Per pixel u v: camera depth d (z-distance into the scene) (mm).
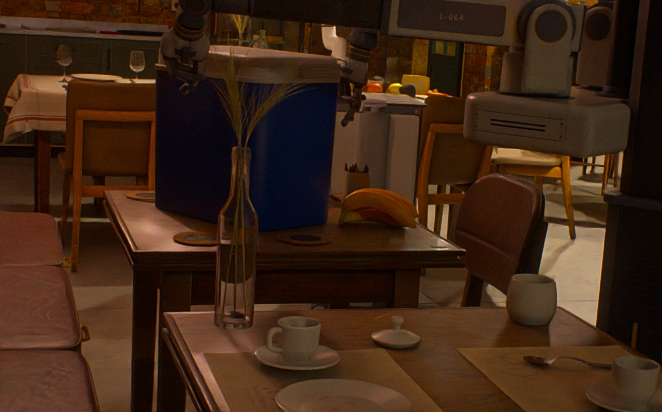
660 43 2115
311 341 1625
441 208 6035
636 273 2164
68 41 8273
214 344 1732
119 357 4052
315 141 2618
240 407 1476
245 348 1721
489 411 1516
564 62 2117
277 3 2135
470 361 1720
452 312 1989
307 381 1531
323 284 2510
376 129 4388
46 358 2542
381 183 4431
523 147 2098
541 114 2065
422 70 11708
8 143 8314
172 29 2233
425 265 2477
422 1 2133
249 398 1511
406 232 2651
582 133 2022
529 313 1924
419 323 1909
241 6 2140
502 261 2843
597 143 2040
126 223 2569
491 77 9768
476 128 2146
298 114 2565
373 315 1941
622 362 1569
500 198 2934
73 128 5134
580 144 2026
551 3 2120
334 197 2975
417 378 1631
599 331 1925
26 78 6020
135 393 2954
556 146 2054
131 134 5208
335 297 2523
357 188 2993
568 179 6535
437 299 5092
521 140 2094
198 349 1704
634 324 2177
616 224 2180
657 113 2132
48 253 3518
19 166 8006
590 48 2408
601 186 8657
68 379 2413
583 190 8415
